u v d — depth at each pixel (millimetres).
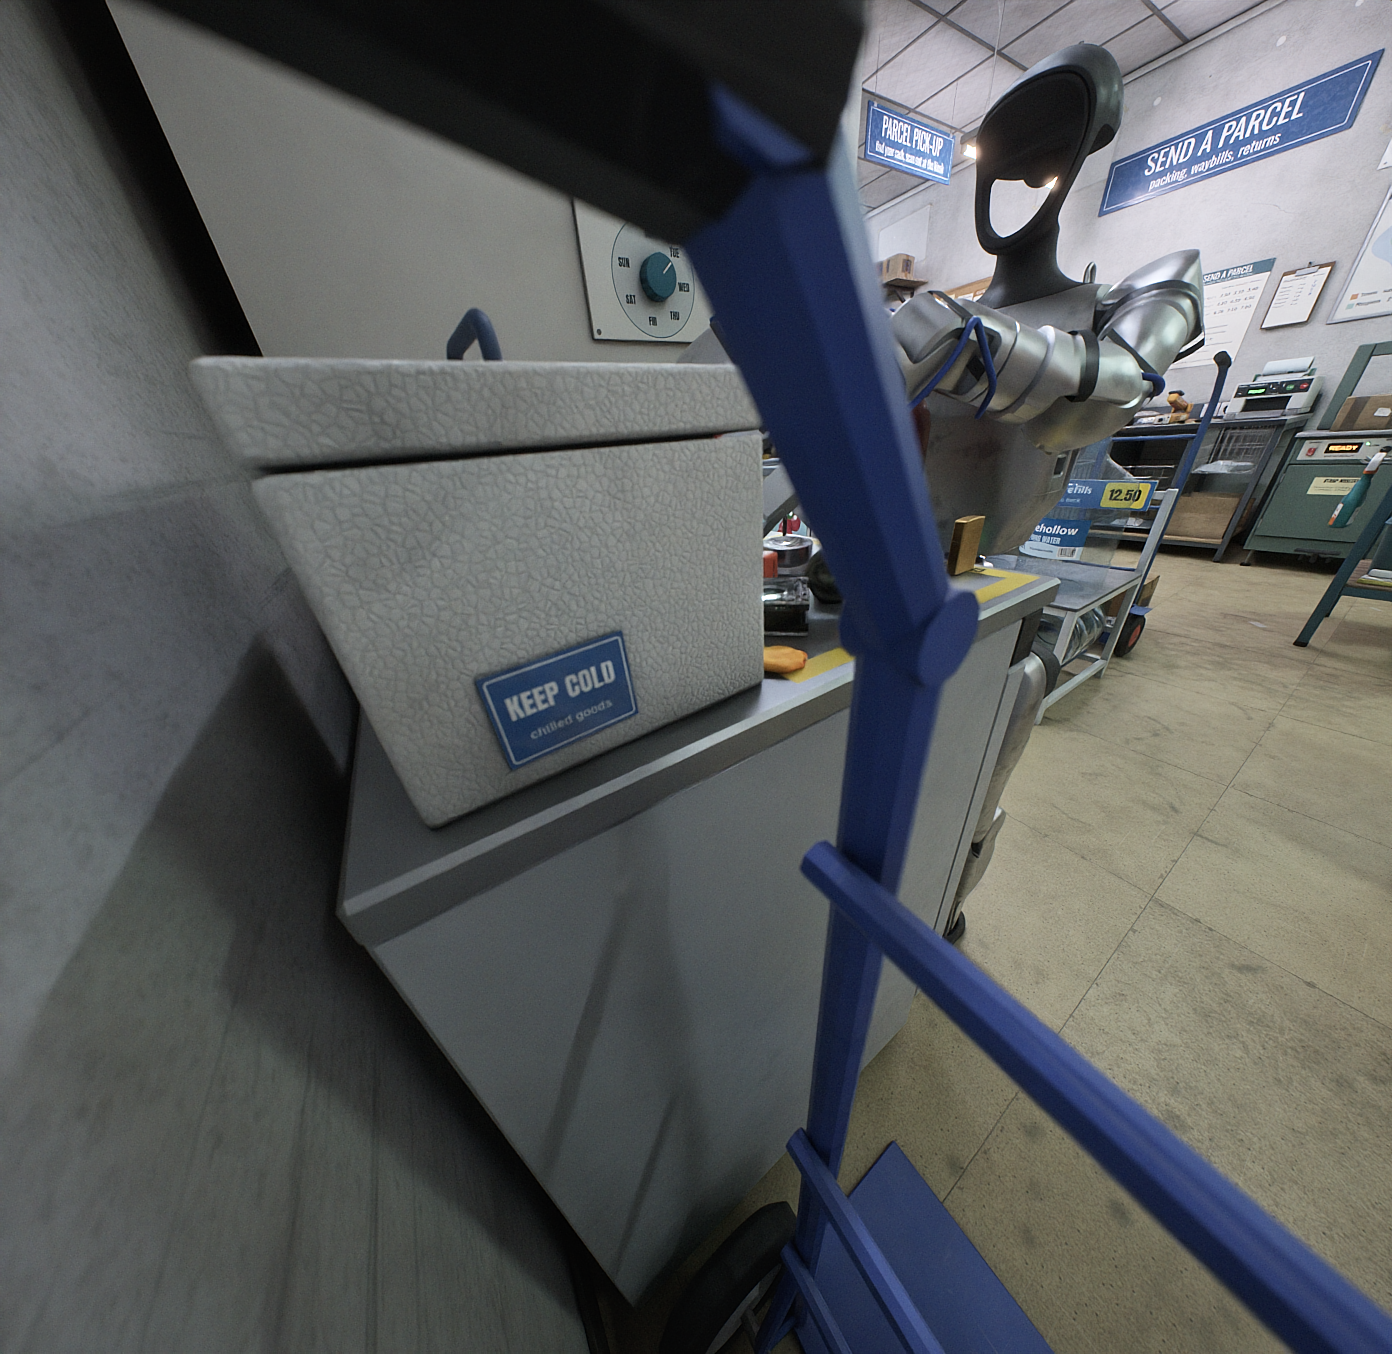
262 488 134
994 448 546
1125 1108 94
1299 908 971
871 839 147
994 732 515
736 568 249
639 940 286
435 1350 228
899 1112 733
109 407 250
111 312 293
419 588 165
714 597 247
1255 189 2868
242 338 660
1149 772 1362
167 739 199
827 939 195
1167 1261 586
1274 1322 74
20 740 136
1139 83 3114
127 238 366
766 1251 503
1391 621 2097
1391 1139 665
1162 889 1033
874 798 139
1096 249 3526
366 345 496
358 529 149
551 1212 566
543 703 208
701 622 248
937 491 620
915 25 2604
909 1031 830
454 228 501
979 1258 596
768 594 379
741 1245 503
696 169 50
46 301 229
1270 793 1255
